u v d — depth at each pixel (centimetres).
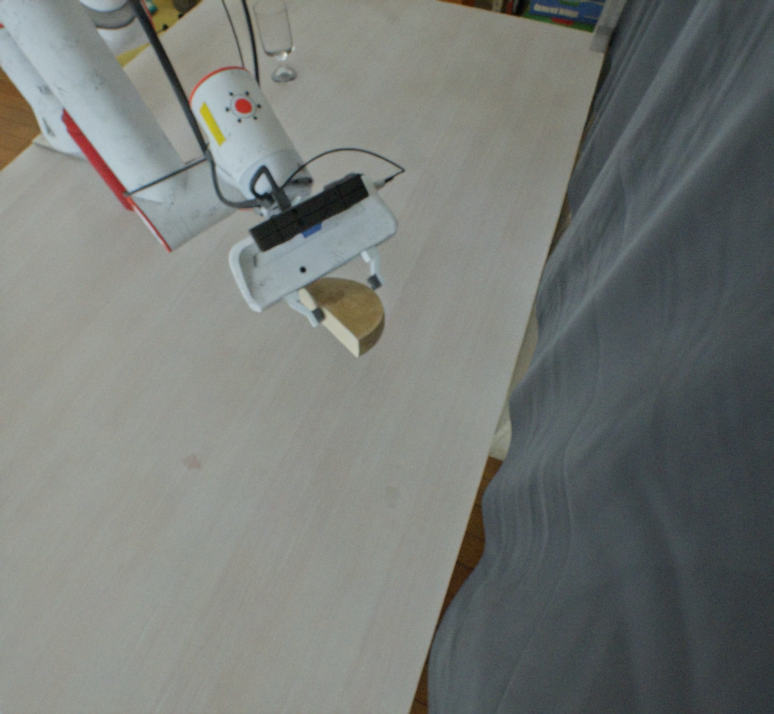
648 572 16.8
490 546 45.4
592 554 22.1
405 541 48.3
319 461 52.5
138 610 45.1
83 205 72.4
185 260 66.8
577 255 48.7
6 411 55.3
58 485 51.0
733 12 26.3
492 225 70.1
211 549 47.9
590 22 137.1
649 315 24.9
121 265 66.4
